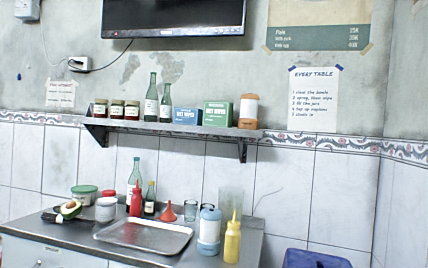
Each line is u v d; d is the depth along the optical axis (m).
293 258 0.969
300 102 1.129
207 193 1.250
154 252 0.882
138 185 1.207
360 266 1.071
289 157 1.145
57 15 1.490
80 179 1.454
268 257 1.173
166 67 1.303
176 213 1.280
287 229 1.149
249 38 1.189
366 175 1.063
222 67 1.225
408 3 0.912
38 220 1.089
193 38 1.264
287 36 1.141
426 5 0.792
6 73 1.601
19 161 1.578
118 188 1.387
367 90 1.059
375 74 1.051
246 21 1.192
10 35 1.590
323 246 1.109
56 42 1.493
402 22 0.948
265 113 1.172
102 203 1.087
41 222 1.072
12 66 1.587
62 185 1.488
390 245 0.901
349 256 1.082
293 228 1.142
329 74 1.097
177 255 0.888
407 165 0.829
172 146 1.299
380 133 1.046
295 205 1.139
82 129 1.448
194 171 1.268
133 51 1.355
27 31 1.552
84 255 0.920
